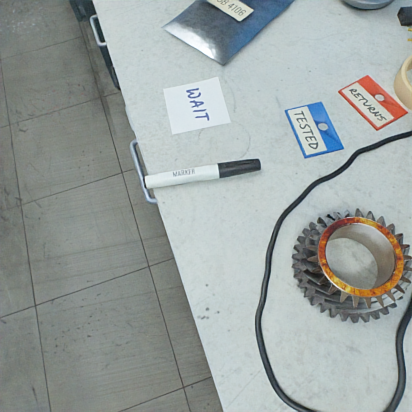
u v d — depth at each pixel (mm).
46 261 1291
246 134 454
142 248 1293
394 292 327
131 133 1499
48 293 1244
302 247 377
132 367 1135
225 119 463
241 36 504
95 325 1193
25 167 1457
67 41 1736
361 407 328
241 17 512
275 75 490
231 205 415
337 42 509
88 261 1283
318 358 346
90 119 1539
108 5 564
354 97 465
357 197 411
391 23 518
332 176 417
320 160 433
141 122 470
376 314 346
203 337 359
